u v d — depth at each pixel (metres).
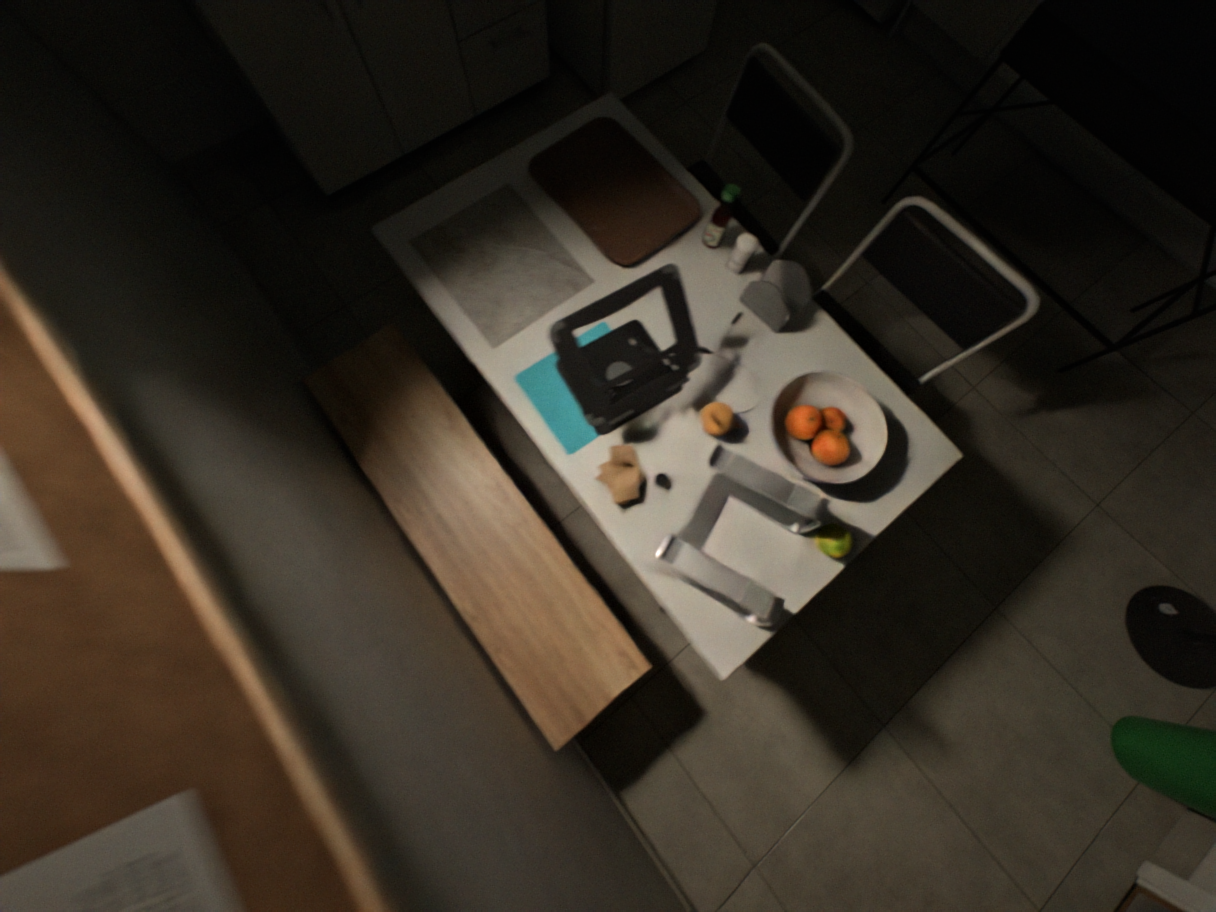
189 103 1.860
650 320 1.173
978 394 2.000
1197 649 1.743
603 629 1.255
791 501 0.933
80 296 0.698
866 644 1.715
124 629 0.386
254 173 2.079
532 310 1.159
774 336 1.181
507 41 1.893
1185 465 1.966
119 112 1.769
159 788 0.334
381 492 1.314
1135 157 1.520
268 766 0.418
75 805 0.292
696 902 1.490
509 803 0.816
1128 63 1.450
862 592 1.762
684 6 2.068
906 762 1.624
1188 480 1.949
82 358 0.602
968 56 2.355
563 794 1.090
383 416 1.370
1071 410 2.003
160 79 1.767
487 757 0.858
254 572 0.608
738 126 1.489
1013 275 1.175
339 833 0.428
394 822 0.535
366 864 0.432
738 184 2.212
